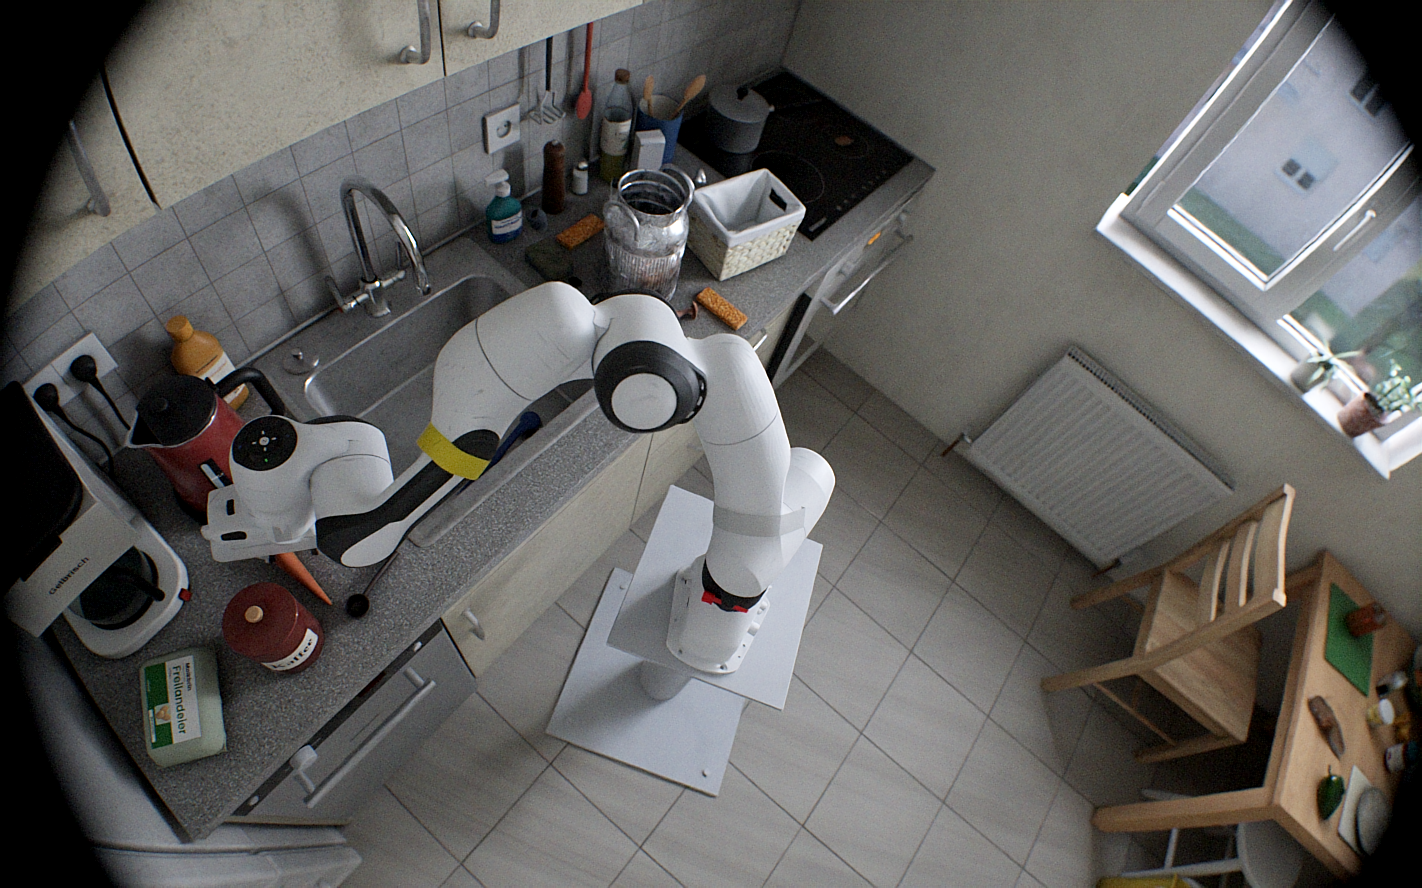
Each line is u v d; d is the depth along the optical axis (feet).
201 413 2.778
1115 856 6.498
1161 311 5.840
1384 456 5.262
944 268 7.051
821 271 5.327
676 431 5.489
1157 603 6.383
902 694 6.850
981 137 5.912
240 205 3.037
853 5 5.828
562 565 5.346
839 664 6.845
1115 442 6.668
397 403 4.429
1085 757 6.978
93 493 2.229
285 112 1.949
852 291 6.121
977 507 8.268
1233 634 6.423
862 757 6.434
